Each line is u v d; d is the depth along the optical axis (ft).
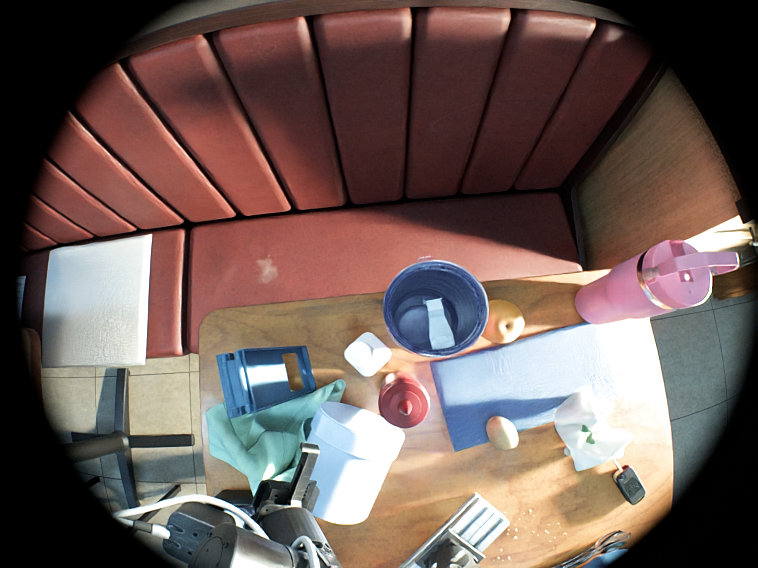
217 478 1.480
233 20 1.238
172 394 3.888
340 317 1.683
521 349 1.632
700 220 1.776
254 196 2.611
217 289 2.713
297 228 2.852
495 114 2.041
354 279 2.738
